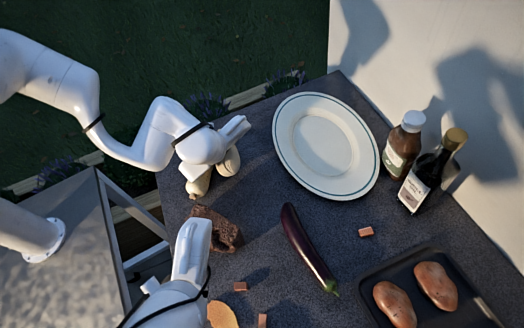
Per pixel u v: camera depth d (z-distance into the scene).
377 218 0.683
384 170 0.739
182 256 0.366
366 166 0.736
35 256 0.801
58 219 0.854
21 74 0.435
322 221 0.703
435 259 0.614
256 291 0.646
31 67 0.445
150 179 1.405
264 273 0.663
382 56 0.725
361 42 0.788
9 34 0.443
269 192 0.771
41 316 0.718
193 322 0.304
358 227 0.680
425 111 0.655
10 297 0.760
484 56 0.472
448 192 0.689
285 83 1.461
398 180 0.714
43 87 0.458
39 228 0.766
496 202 0.566
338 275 0.633
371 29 0.724
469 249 0.614
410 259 0.621
